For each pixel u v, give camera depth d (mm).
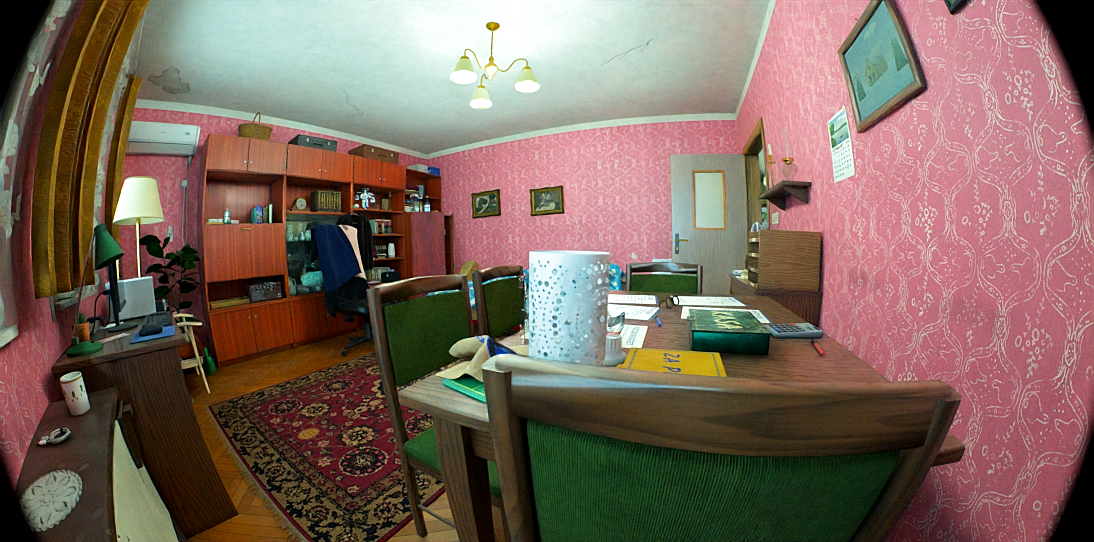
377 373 2355
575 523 265
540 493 280
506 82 2810
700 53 2094
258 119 2467
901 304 614
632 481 220
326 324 3190
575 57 2360
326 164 3035
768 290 1362
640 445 221
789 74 1344
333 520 859
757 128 2266
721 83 2540
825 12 725
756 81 2063
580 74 2664
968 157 274
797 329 687
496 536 917
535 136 4274
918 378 488
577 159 4076
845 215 992
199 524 546
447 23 1794
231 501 709
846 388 146
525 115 3693
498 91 3000
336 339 3265
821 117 1079
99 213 899
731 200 3056
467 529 525
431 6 1577
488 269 1343
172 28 753
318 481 1054
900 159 563
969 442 235
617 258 4025
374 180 3699
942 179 388
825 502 157
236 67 1540
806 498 162
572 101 3289
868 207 802
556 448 252
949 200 374
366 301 2918
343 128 3445
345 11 1420
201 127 1874
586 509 252
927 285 488
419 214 4282
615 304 1234
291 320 2789
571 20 1838
